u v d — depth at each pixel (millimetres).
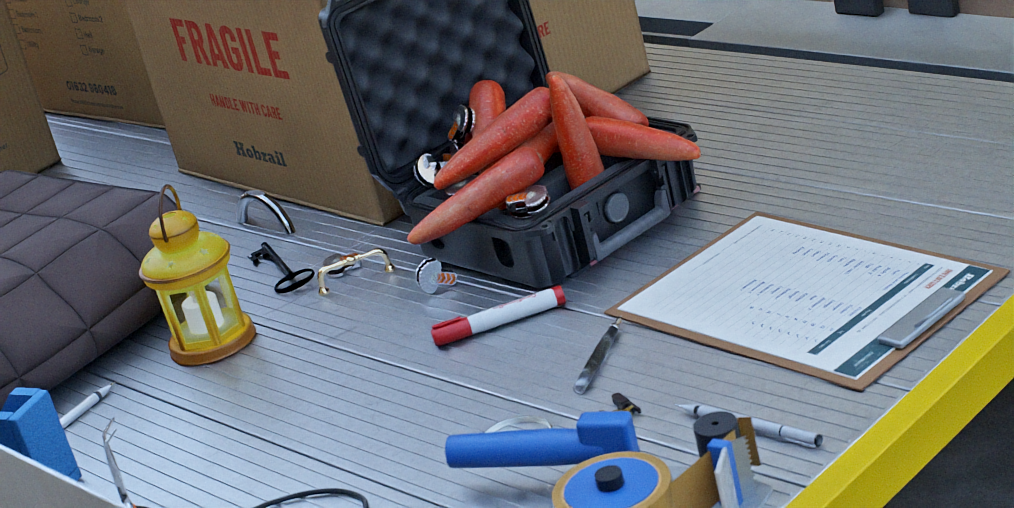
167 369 1875
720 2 2508
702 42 2390
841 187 1892
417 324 1832
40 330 1857
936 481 2876
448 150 1985
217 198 2278
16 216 2065
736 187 1949
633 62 2291
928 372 1529
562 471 1524
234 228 2183
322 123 2065
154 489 1655
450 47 1982
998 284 1631
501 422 1611
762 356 1611
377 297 1913
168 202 2003
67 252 1929
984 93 2026
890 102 2063
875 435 1461
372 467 1601
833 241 1774
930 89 2071
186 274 1819
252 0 2052
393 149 1946
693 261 1806
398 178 1945
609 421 1457
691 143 1825
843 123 2040
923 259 1698
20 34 2735
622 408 1582
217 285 2038
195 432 1737
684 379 1615
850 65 2193
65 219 2003
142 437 1752
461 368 1730
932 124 1982
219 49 2162
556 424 1595
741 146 2047
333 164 2090
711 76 2264
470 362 1734
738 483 1408
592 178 1871
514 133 1859
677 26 2492
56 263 1916
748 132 2079
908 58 2168
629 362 1666
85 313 1890
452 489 1540
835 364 1566
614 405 1601
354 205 2099
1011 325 1562
